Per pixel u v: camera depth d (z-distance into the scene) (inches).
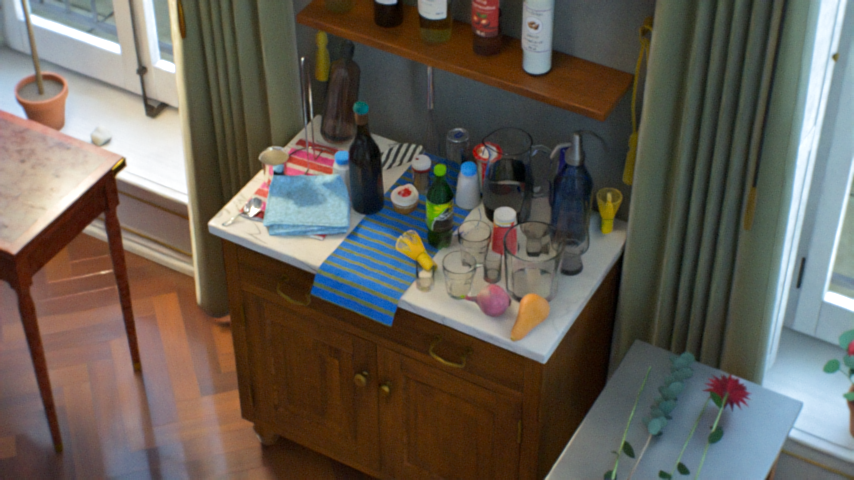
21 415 174.41
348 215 149.58
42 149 161.34
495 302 138.44
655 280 148.58
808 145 141.43
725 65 130.45
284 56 154.53
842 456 154.11
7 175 158.23
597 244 147.61
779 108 127.72
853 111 145.36
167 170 187.20
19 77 201.35
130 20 187.74
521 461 148.83
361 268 145.01
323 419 161.29
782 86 126.30
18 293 154.84
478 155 150.58
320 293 145.23
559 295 142.49
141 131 192.85
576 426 157.22
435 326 143.64
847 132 147.02
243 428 172.85
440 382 148.03
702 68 130.62
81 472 168.31
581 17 140.29
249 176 167.70
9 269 152.95
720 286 143.49
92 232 196.24
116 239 166.27
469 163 149.68
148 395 176.56
